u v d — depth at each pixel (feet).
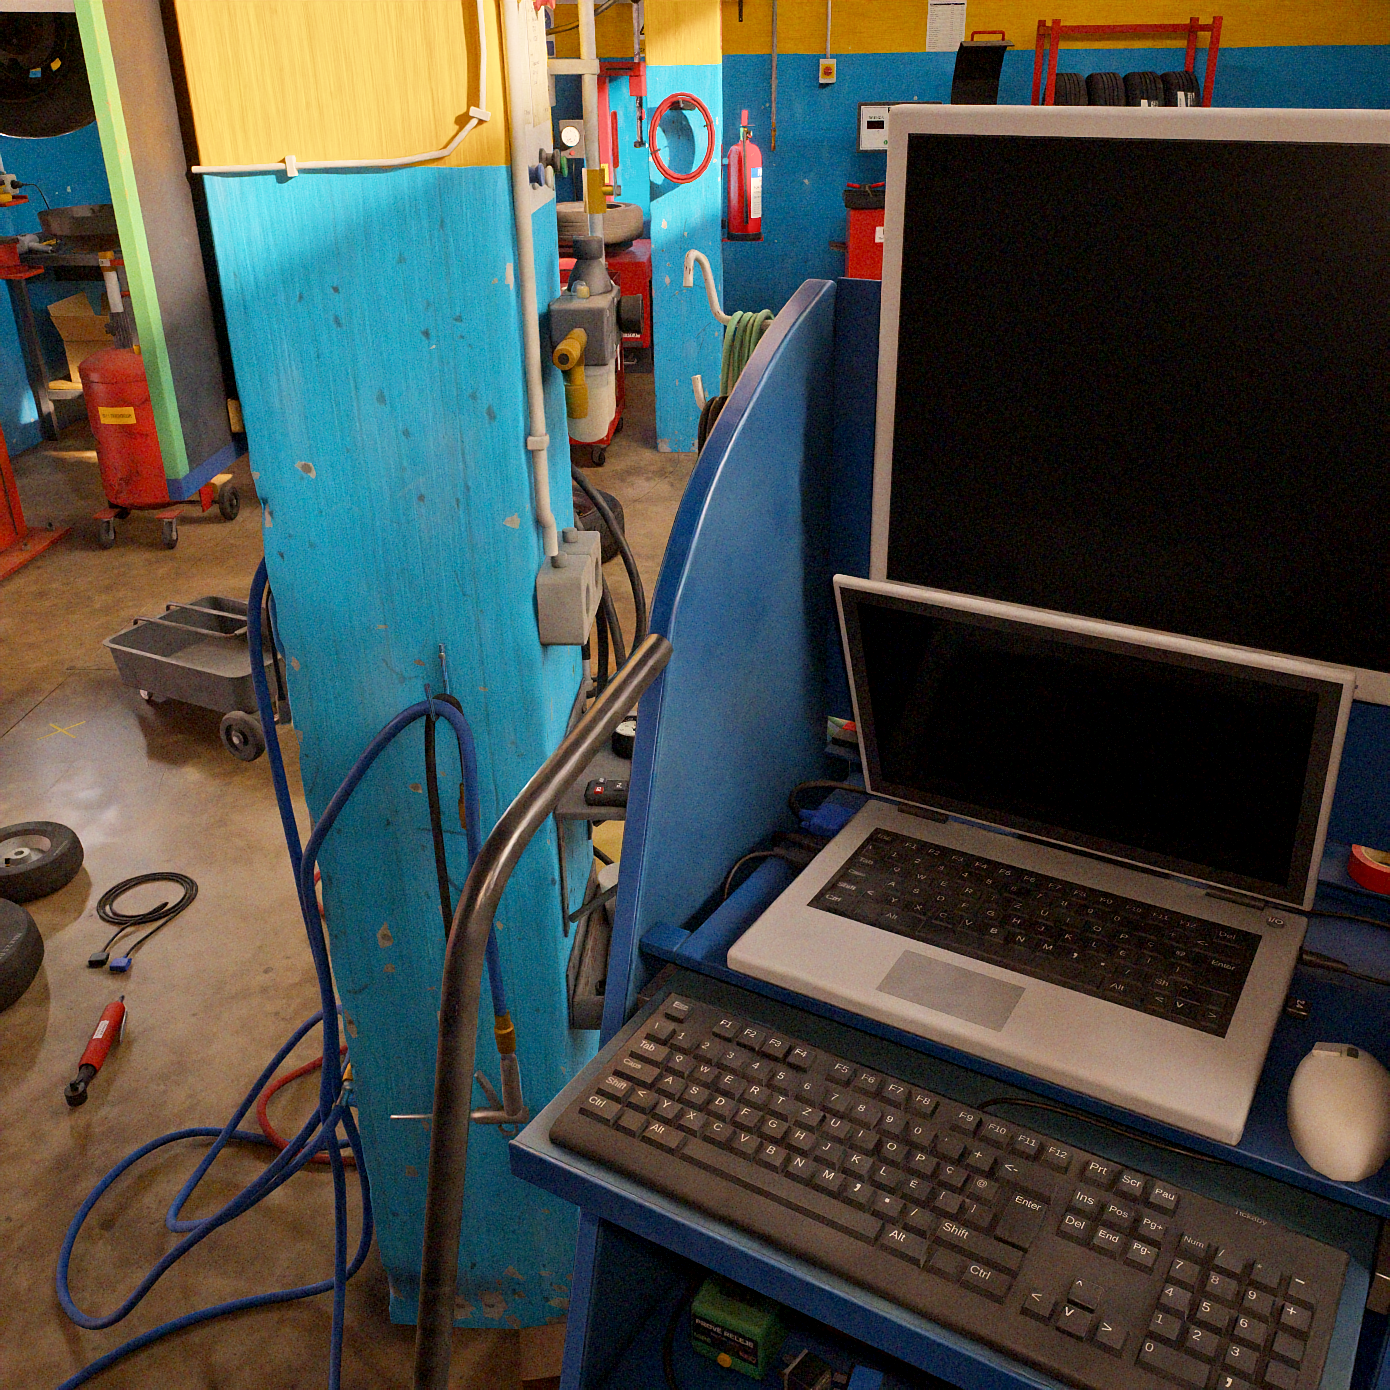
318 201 4.305
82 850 10.253
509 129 4.213
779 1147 2.697
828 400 3.466
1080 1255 2.463
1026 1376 2.296
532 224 4.712
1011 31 24.668
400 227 4.331
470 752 4.882
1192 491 2.913
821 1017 3.149
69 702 12.862
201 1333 6.561
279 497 4.751
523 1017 5.710
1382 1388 2.482
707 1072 2.886
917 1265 2.457
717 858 3.480
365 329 4.478
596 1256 3.382
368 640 4.975
